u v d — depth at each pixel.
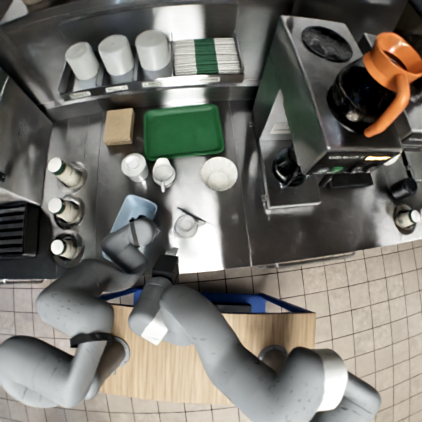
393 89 0.356
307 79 0.508
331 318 1.723
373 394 0.273
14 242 0.800
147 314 0.444
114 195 0.954
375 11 0.628
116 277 0.501
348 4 0.617
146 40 0.618
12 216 0.825
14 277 0.846
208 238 0.929
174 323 0.422
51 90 0.881
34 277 0.853
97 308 0.357
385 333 1.697
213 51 0.701
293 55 0.543
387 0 0.575
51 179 0.959
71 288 0.375
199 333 0.362
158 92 0.981
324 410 0.297
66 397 0.275
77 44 0.614
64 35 0.622
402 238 0.963
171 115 1.053
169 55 0.716
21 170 0.797
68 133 1.017
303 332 0.834
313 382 0.270
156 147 1.010
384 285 1.799
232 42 0.707
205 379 0.779
